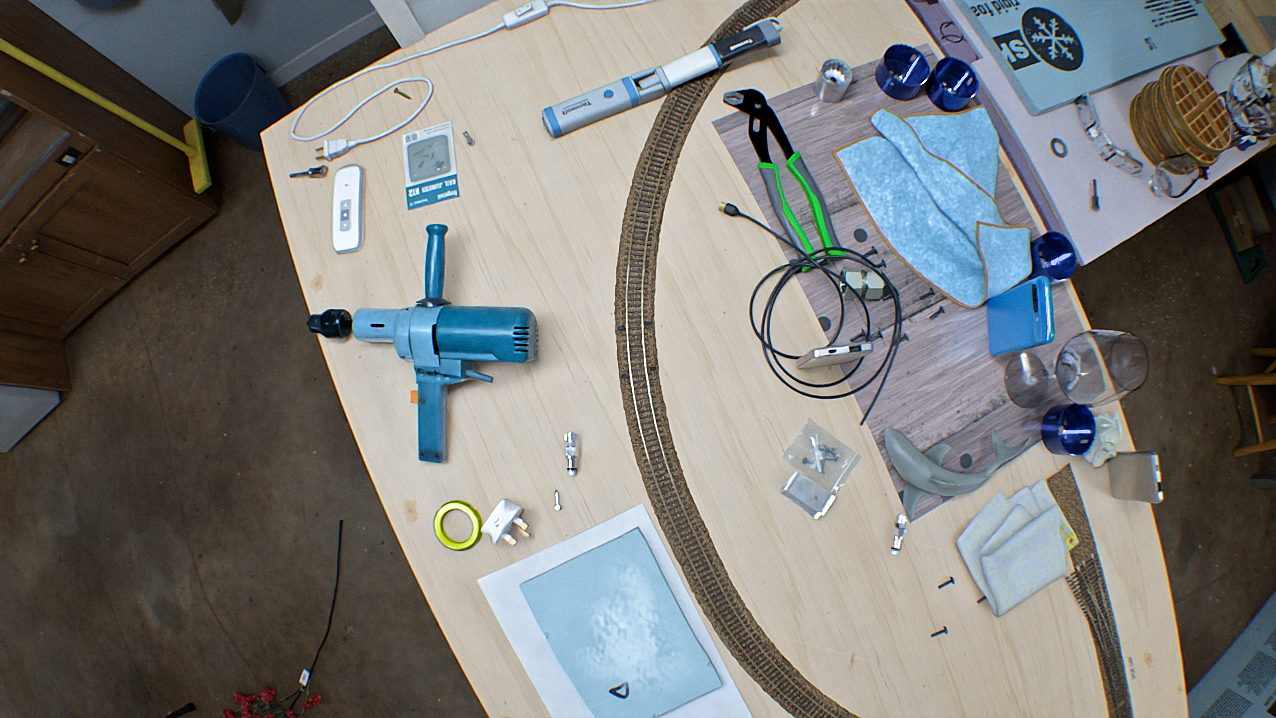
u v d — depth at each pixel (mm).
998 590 702
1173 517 1701
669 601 725
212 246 1931
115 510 1867
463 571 761
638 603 726
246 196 1940
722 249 782
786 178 786
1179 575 1678
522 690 745
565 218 794
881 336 756
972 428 748
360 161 815
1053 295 757
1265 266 1753
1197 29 923
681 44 810
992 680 717
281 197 817
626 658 720
